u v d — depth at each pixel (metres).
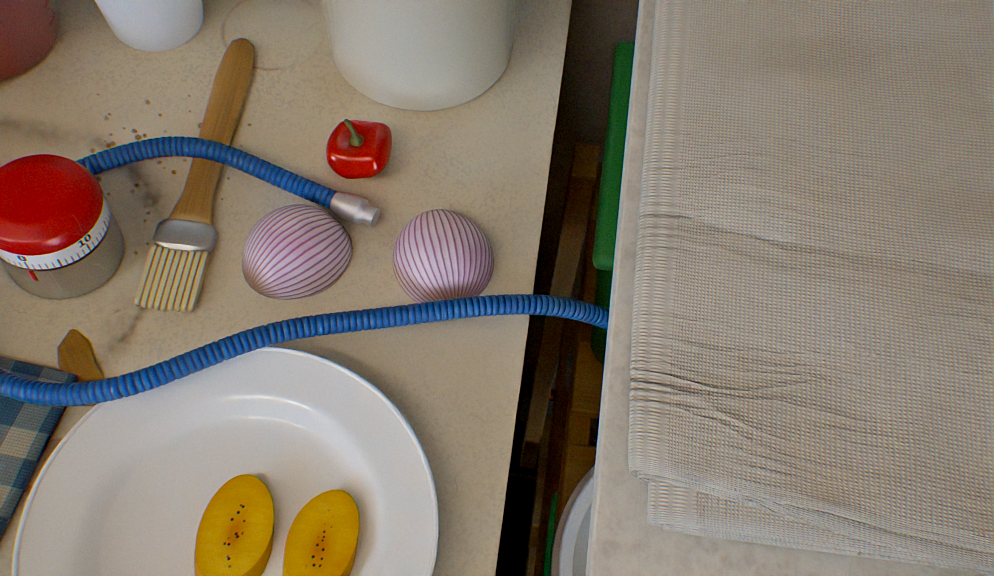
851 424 0.404
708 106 0.470
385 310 0.620
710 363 0.412
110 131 0.697
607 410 0.415
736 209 0.445
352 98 0.720
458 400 0.620
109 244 0.628
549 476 1.138
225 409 0.598
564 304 0.649
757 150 0.459
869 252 0.438
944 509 0.390
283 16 0.750
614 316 0.435
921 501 0.390
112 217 0.632
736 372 0.410
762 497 0.386
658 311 0.422
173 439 0.592
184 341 0.629
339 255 0.647
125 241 0.659
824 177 0.455
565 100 0.998
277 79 0.724
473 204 0.685
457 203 0.684
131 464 0.582
